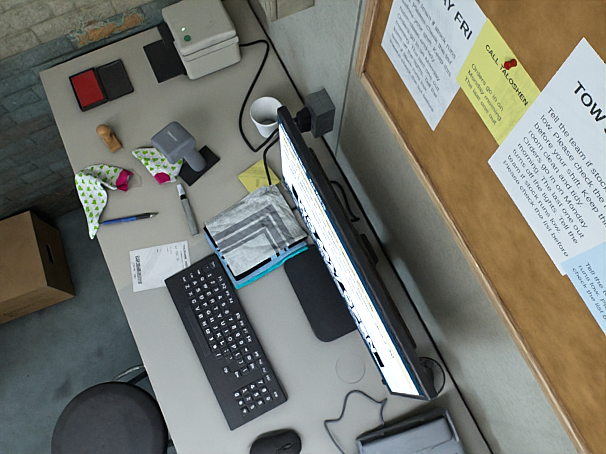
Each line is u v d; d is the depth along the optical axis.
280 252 1.161
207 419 1.066
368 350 1.004
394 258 1.141
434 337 1.107
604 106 0.372
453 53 0.534
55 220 2.161
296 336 1.119
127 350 1.997
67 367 1.976
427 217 0.849
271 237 1.171
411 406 1.075
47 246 2.123
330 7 0.854
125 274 1.161
